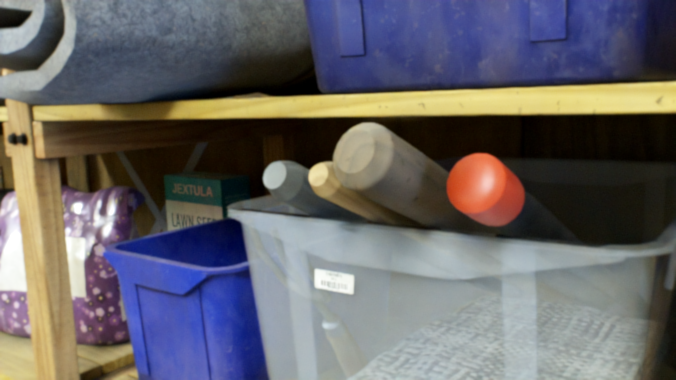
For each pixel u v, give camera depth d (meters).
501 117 1.013
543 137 0.976
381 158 0.377
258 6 0.615
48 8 0.504
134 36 0.521
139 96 0.633
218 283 0.710
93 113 0.699
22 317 1.039
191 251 0.938
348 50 0.515
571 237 0.502
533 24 0.426
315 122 1.238
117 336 1.002
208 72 0.606
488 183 0.379
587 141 0.938
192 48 0.566
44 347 0.828
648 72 0.436
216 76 0.622
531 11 0.425
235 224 1.008
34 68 0.612
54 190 0.807
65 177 1.652
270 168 0.493
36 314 0.829
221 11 0.578
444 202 0.439
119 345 1.012
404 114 0.466
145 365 0.821
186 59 0.572
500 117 1.014
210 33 0.569
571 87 0.394
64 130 0.791
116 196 1.012
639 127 0.893
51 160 0.802
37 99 0.569
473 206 0.384
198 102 0.596
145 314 0.801
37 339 0.836
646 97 0.369
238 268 0.705
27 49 0.529
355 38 0.509
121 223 0.996
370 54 0.507
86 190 1.741
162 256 0.898
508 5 0.435
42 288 0.810
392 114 0.472
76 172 1.759
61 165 1.642
